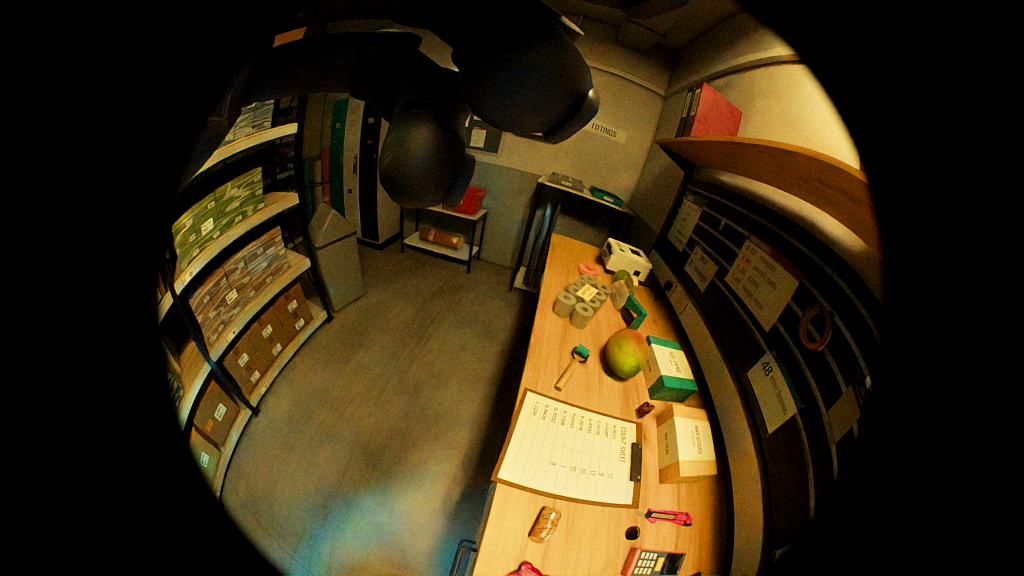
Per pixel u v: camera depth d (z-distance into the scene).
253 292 0.650
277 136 0.444
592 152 1.790
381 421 1.034
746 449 0.283
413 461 0.924
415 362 1.426
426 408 1.199
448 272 2.331
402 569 0.394
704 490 0.309
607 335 0.728
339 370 1.162
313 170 2.062
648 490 0.332
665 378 0.521
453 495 0.840
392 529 0.573
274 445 0.546
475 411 1.277
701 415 0.432
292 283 1.018
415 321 1.708
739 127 0.491
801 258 0.262
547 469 0.359
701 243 0.806
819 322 0.183
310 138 1.692
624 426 0.463
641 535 0.241
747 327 0.461
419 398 1.235
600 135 1.674
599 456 0.395
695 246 0.834
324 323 1.382
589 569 0.187
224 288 0.408
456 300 2.026
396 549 0.485
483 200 2.261
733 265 0.573
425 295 1.972
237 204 0.382
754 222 0.468
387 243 2.430
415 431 1.065
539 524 0.254
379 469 0.813
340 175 1.805
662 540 0.220
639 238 1.611
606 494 0.324
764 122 0.319
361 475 0.741
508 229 2.405
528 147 1.874
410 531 0.602
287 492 0.389
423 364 1.434
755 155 0.298
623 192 1.942
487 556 0.202
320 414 0.884
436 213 2.428
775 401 0.270
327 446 0.765
